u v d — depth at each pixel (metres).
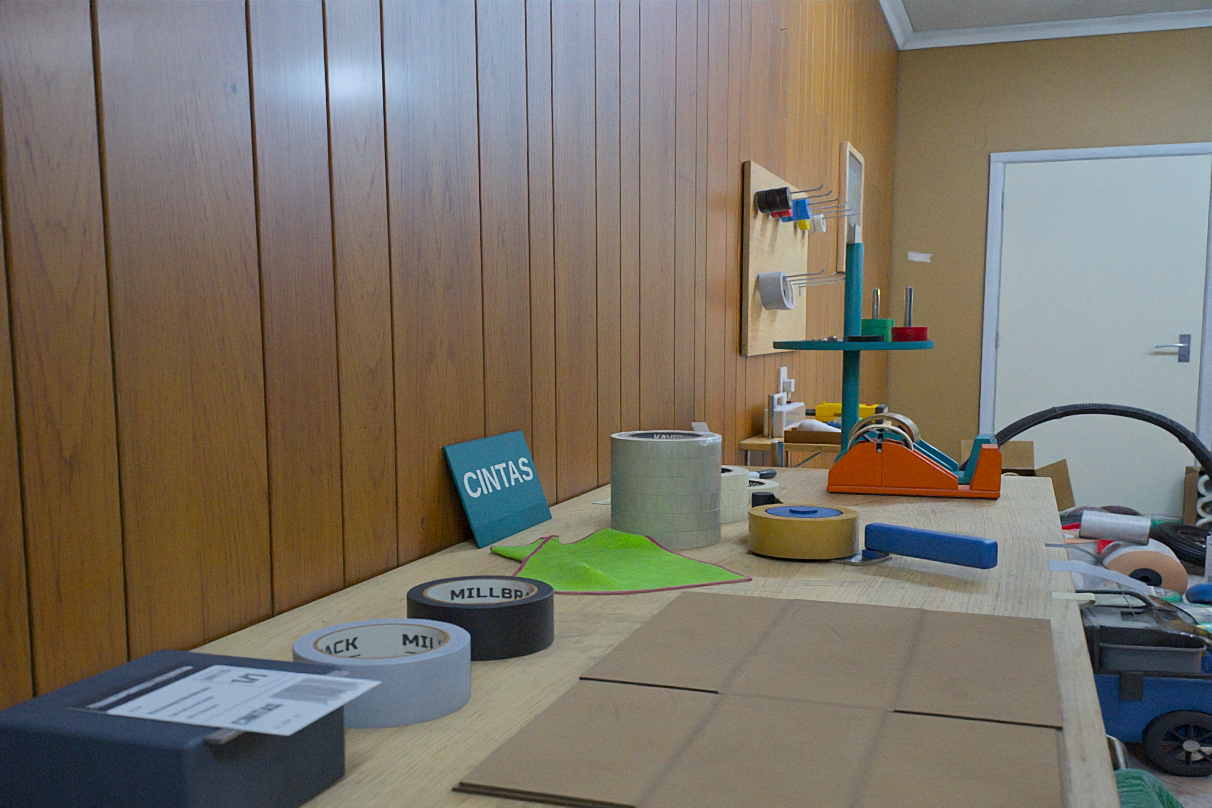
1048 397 5.214
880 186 4.849
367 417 1.071
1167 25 4.877
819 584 1.046
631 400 1.810
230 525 0.891
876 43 4.512
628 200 1.760
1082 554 3.813
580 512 1.446
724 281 2.357
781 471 1.846
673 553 1.174
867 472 1.584
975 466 1.585
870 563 1.138
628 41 1.733
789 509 1.181
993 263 5.206
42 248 0.713
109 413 0.769
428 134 1.163
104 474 0.767
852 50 3.915
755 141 2.573
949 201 5.247
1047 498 1.560
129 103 0.777
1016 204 5.162
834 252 3.737
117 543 0.781
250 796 0.530
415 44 1.134
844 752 0.624
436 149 1.180
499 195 1.325
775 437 2.641
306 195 0.970
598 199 1.635
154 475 0.811
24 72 0.696
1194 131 4.909
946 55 5.181
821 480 1.739
